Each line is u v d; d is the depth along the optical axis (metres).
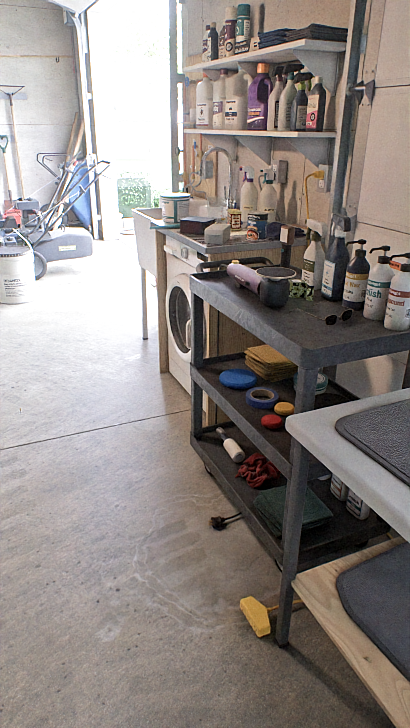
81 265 5.368
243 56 2.358
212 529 1.878
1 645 1.453
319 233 1.705
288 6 2.398
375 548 1.455
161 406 2.696
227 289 1.778
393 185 1.929
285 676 1.379
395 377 2.090
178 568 1.712
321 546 1.584
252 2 2.659
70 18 5.593
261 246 2.206
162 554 1.767
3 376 2.996
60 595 1.609
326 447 1.051
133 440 2.403
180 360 2.824
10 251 4.154
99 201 6.399
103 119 5.966
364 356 1.331
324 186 2.289
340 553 1.779
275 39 2.215
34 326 3.740
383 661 1.147
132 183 7.415
